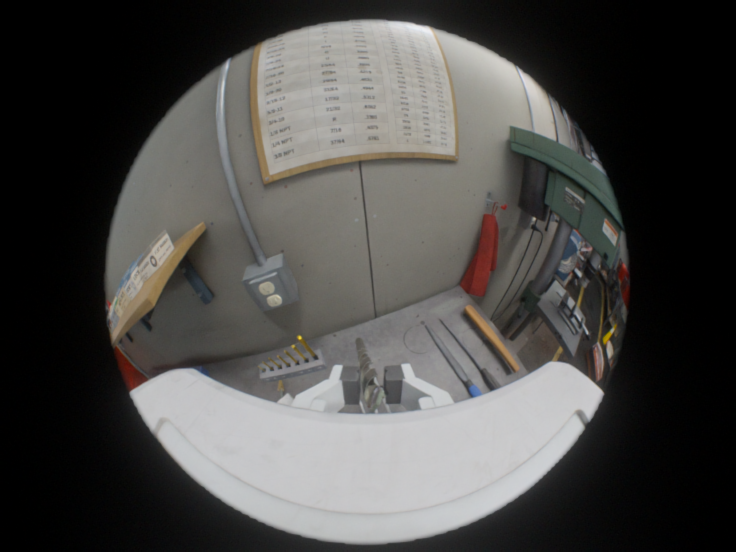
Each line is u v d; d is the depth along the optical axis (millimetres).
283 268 333
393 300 621
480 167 376
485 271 562
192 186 178
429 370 433
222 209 249
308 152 249
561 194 222
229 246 303
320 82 147
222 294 362
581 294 1271
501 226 586
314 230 365
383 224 415
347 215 370
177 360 409
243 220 266
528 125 246
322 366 446
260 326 481
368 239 432
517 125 258
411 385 71
